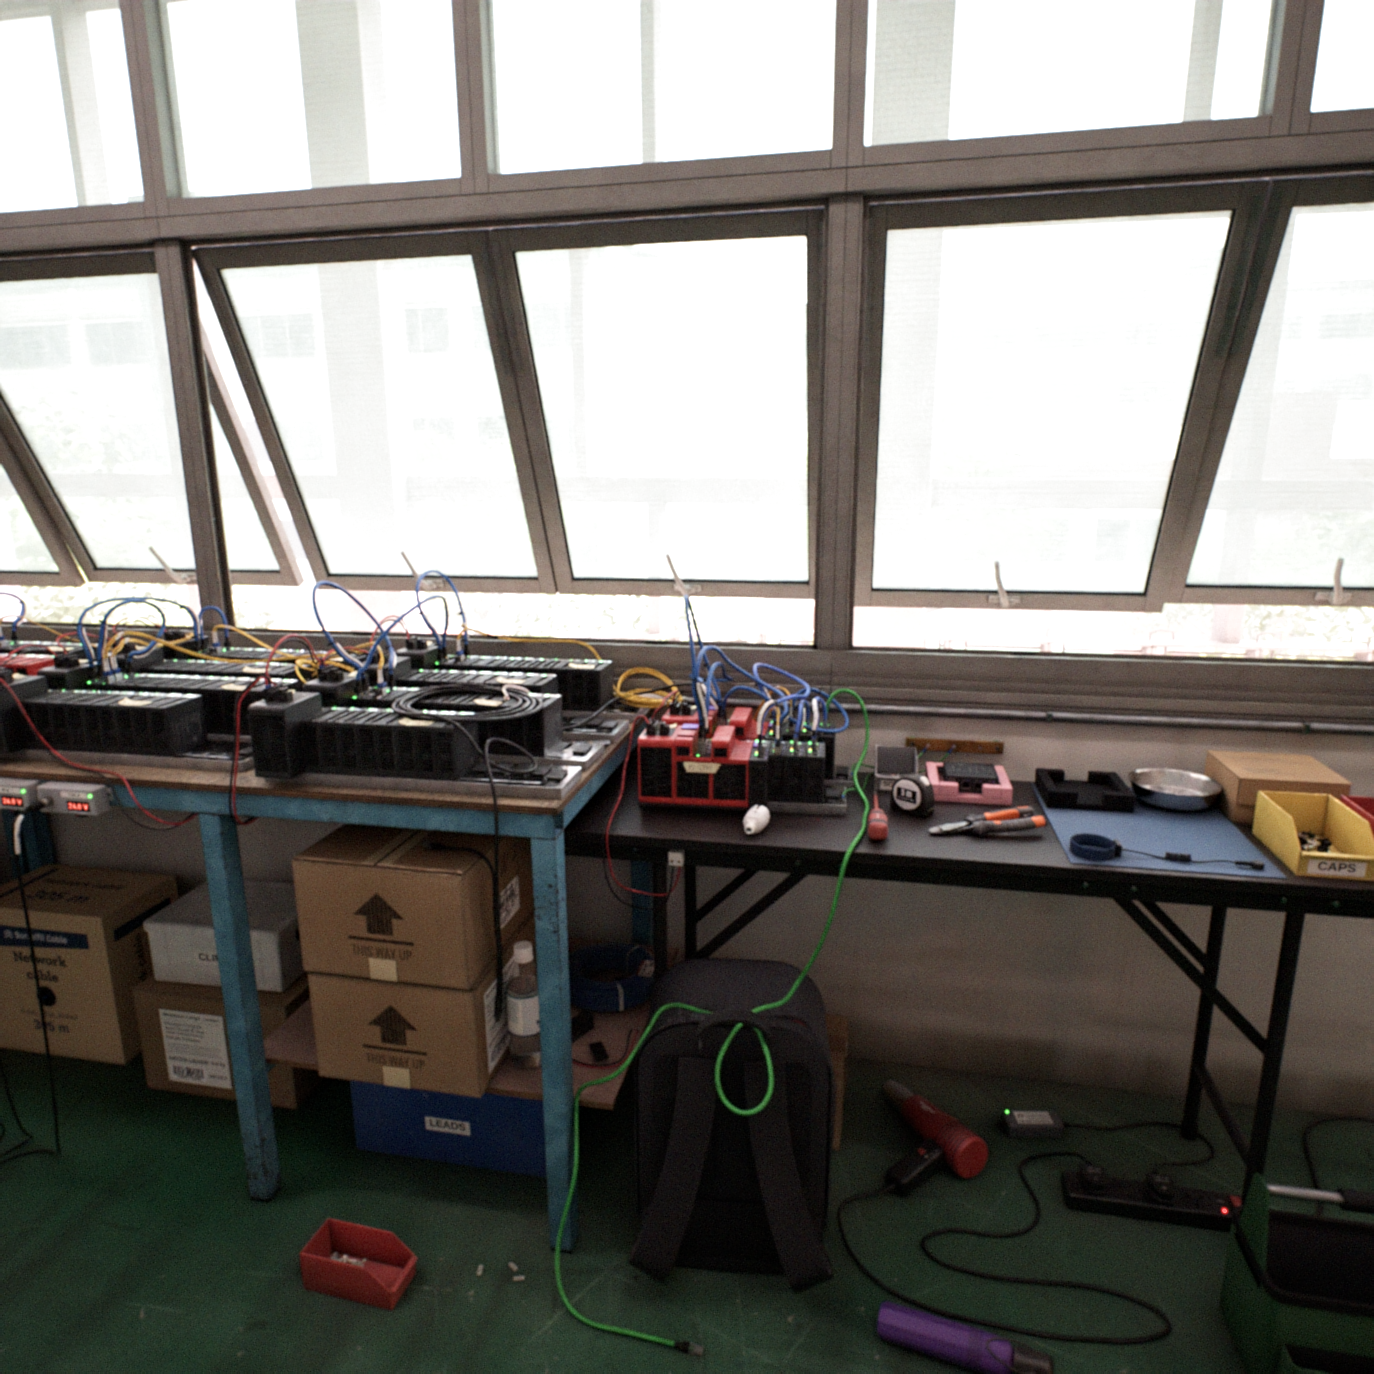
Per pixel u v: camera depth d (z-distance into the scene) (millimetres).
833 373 1792
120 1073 2023
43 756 1603
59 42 3364
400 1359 1364
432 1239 1577
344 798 1429
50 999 2048
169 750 1552
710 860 1543
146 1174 1729
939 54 2779
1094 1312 1432
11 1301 1464
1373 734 1678
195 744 1611
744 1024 1411
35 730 1575
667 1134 1457
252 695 1658
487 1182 1704
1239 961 1839
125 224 2002
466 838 1567
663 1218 1419
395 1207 1647
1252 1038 1475
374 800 1419
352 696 1605
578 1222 1611
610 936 2116
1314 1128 1828
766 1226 1477
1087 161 1614
